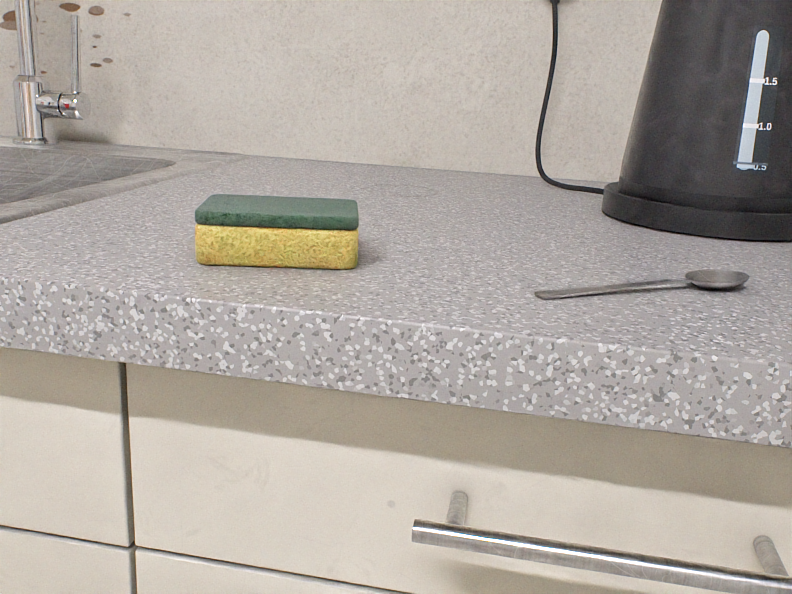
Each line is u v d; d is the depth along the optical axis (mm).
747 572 364
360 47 918
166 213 582
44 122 938
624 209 644
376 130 942
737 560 404
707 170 599
